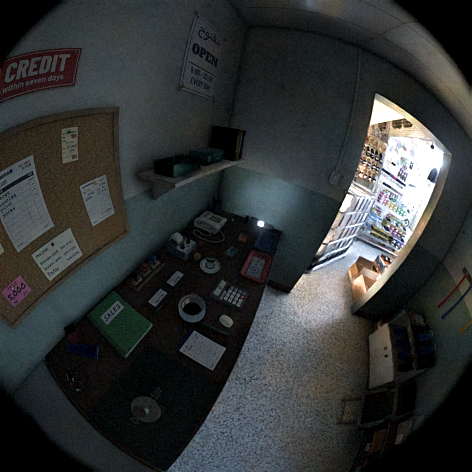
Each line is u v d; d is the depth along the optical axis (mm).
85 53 126
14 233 146
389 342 707
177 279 702
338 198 999
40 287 233
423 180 3896
